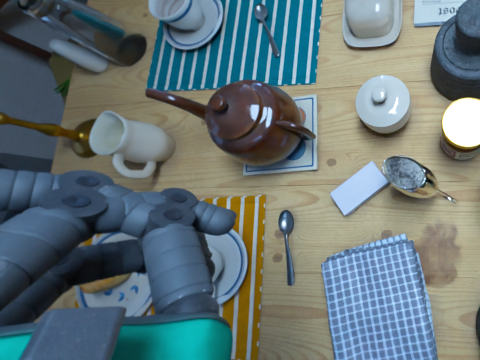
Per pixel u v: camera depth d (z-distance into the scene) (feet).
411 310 1.178
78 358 0.194
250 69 1.769
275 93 1.323
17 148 3.491
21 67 3.547
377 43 1.647
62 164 1.877
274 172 1.594
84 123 1.847
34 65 3.662
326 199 1.553
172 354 0.276
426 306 1.279
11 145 3.443
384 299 1.206
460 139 1.173
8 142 3.420
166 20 1.672
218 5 1.833
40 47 3.722
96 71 1.942
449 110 1.202
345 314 1.207
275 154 1.366
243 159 1.340
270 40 1.756
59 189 0.342
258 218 1.585
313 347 1.427
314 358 1.417
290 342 1.448
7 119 1.497
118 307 0.228
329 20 1.754
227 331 0.342
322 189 1.567
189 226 0.417
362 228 1.494
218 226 0.468
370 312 1.202
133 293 1.595
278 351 1.450
